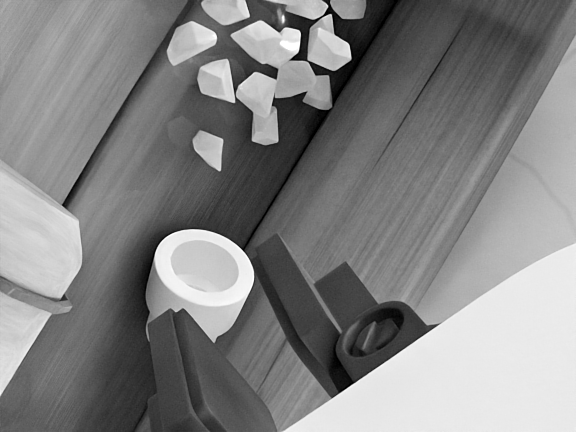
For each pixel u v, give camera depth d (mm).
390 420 73
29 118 277
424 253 401
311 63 406
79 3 269
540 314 73
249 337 425
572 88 476
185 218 384
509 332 74
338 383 118
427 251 401
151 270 362
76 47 278
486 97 408
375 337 115
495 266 469
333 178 429
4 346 185
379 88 431
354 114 433
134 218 353
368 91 433
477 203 421
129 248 360
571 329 69
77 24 273
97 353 379
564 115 474
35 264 182
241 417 137
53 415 373
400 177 415
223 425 122
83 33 278
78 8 270
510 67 407
